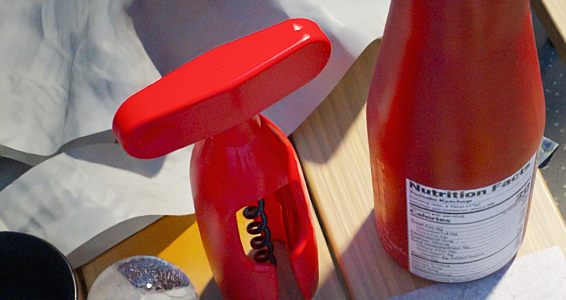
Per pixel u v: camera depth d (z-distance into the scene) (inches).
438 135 15.61
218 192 15.39
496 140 15.83
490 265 19.36
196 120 13.79
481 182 16.47
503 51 14.53
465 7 13.45
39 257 17.81
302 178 16.51
